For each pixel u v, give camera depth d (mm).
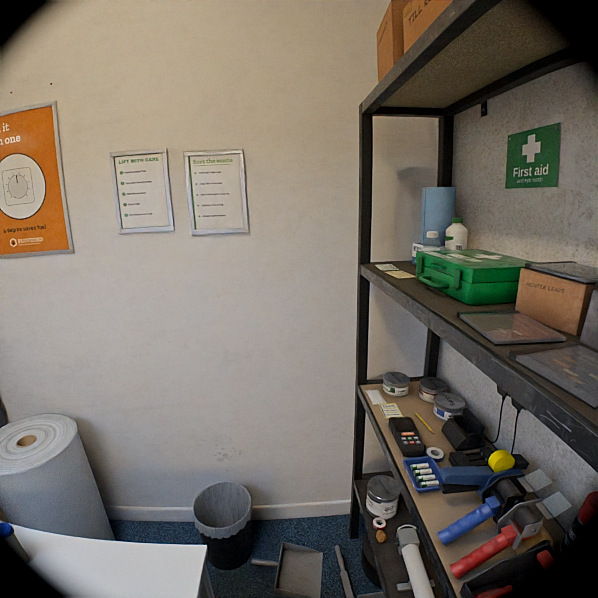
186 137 1235
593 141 581
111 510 1662
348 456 1639
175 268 1361
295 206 1320
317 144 1264
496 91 815
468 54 652
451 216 1049
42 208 1266
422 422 1087
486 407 1029
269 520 1704
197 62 1167
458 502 762
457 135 1123
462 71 751
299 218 1332
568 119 639
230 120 1228
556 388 361
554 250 730
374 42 1174
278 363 1490
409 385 1321
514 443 883
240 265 1370
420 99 995
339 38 1166
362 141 1109
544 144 724
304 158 1275
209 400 1523
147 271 1359
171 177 1270
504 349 474
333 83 1209
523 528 537
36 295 1361
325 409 1562
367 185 1147
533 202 788
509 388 424
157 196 1280
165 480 1634
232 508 1612
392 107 1085
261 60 1177
